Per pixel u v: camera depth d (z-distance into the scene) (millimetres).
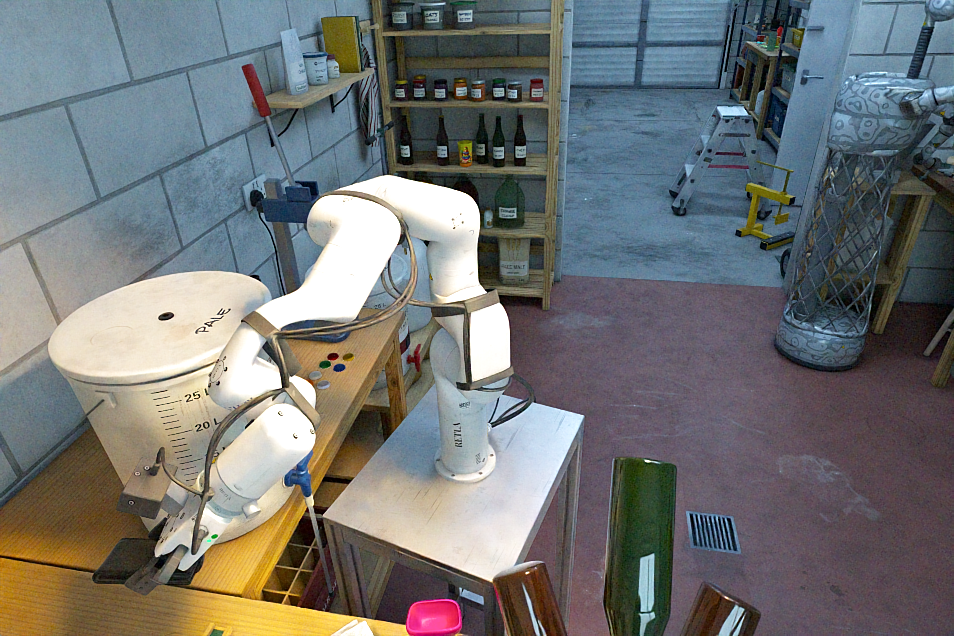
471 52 3328
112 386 901
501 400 1421
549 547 2165
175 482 714
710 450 2560
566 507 1483
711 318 3482
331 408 1451
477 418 1147
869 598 1957
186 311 1053
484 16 3226
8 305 1225
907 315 3443
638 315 3536
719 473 2446
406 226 864
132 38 1498
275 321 758
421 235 910
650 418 2749
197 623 984
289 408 755
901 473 2415
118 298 1103
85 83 1371
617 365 3112
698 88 9346
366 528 1111
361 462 2394
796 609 1932
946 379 2847
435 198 881
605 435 2661
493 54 3312
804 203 3474
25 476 1293
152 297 1102
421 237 917
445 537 1088
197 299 1090
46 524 1172
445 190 894
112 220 1476
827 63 4408
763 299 3652
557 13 2821
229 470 731
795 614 1918
